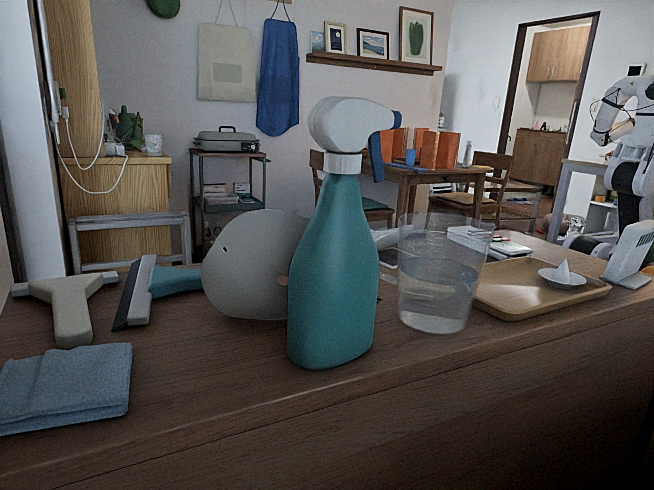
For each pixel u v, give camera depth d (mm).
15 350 398
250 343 432
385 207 2803
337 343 389
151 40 2432
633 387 668
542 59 6060
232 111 2751
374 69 3111
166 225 1852
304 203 3182
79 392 320
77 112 1588
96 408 318
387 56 3089
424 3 3153
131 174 1730
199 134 2580
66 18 1493
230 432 339
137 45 2408
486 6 5166
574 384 577
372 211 2726
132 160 1709
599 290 580
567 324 523
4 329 431
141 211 1788
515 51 4883
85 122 1609
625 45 3893
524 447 564
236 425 339
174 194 2736
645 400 705
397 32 3122
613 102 2296
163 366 386
